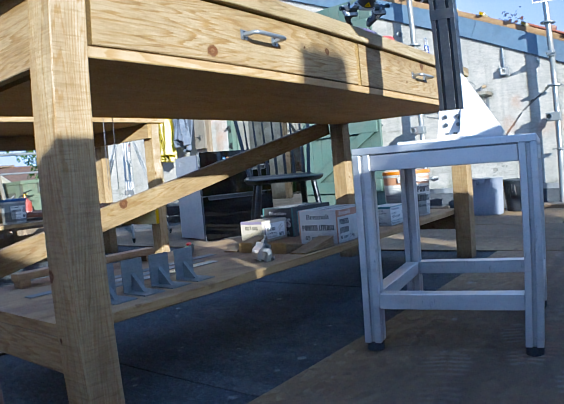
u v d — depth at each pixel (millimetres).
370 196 1247
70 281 835
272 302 1919
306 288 2103
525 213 1101
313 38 1415
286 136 2464
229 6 1159
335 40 1505
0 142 3153
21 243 1450
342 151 2727
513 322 1375
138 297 1090
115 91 1223
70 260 832
